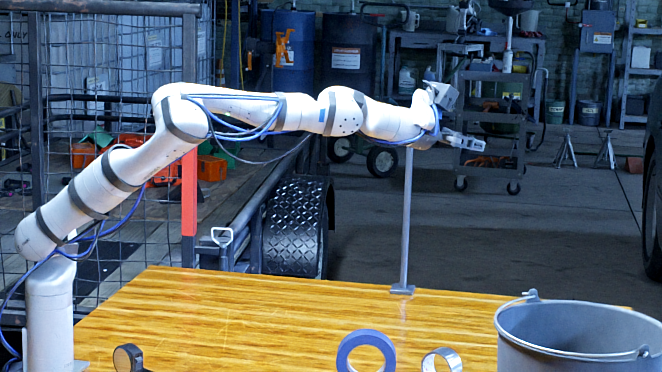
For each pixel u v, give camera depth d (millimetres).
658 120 5241
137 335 2388
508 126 8976
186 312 2553
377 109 2029
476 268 5544
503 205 7028
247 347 2339
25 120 7342
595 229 6469
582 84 11083
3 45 7257
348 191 7282
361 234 6149
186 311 2560
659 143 5073
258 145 8936
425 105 2047
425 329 2495
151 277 2819
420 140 2082
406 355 2326
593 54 10724
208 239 3223
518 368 1685
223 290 2732
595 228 6494
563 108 10758
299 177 4376
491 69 7279
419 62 11340
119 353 2142
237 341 2373
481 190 7471
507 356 1710
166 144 1862
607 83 10879
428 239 6092
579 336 1891
